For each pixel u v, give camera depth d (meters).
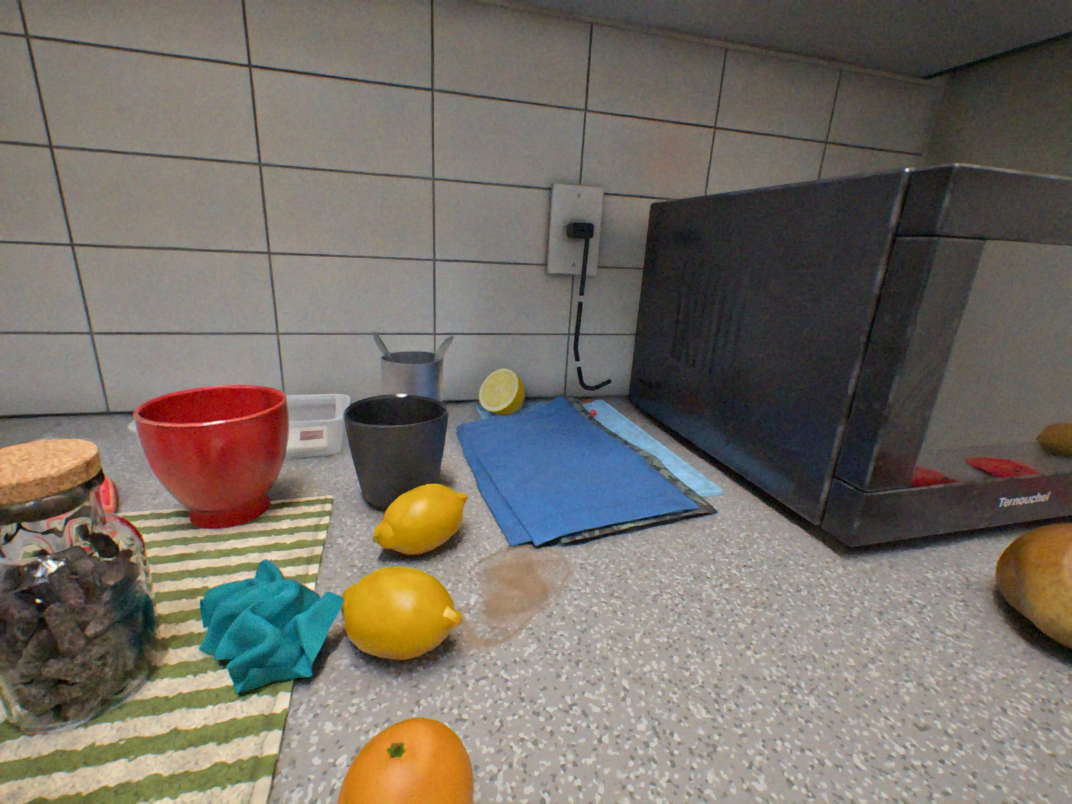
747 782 0.219
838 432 0.383
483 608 0.315
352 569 0.345
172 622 0.286
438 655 0.277
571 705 0.251
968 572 0.378
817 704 0.259
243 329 0.615
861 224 0.359
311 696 0.249
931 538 0.423
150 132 0.534
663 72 0.657
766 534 0.416
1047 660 0.296
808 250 0.405
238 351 0.621
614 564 0.366
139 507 0.408
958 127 0.771
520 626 0.300
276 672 0.247
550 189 0.666
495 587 0.333
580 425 0.593
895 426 0.350
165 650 0.266
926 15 0.575
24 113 0.502
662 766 0.223
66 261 0.548
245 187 0.571
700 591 0.341
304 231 0.601
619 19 0.624
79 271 0.556
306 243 0.605
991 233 0.320
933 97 0.777
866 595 0.346
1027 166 0.690
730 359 0.503
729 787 0.216
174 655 0.264
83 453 0.217
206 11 0.516
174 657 0.262
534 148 0.643
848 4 0.559
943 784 0.222
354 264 0.627
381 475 0.397
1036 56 0.676
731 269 0.497
